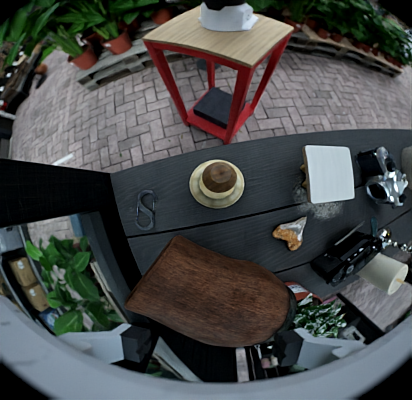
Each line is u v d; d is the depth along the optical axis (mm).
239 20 248
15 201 86
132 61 1042
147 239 263
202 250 157
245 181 250
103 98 1256
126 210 264
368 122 1081
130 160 1252
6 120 1224
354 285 1147
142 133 1241
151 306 99
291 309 132
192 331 104
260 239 251
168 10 714
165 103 1218
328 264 206
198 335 104
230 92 1180
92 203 208
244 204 251
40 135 1333
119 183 263
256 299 120
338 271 177
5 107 1055
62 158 1305
